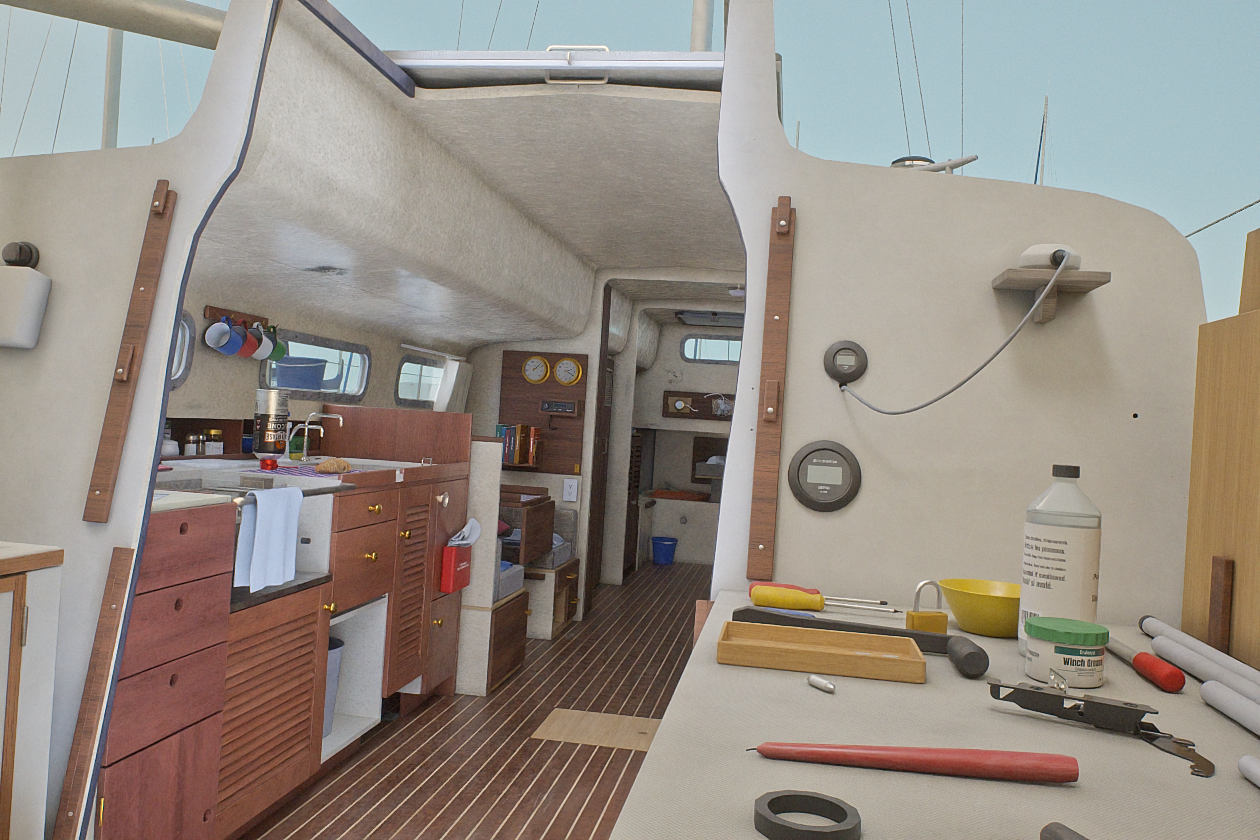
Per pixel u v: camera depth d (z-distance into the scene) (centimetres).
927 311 162.5
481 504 390.6
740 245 456.9
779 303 164.7
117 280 185.1
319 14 212.9
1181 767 81.6
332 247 276.3
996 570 151.6
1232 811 72.1
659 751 77.3
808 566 155.6
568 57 250.9
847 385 161.4
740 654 106.6
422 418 390.2
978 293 162.0
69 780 161.2
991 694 96.2
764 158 172.8
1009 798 71.9
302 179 229.7
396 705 370.2
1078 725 92.1
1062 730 90.1
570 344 549.5
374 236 275.8
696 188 355.2
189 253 186.4
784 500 158.5
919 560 153.5
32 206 191.6
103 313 183.9
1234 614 124.2
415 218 293.9
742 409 162.9
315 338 381.2
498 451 389.9
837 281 165.8
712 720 86.4
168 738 195.6
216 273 300.8
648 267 543.4
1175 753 84.6
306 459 352.6
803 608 142.4
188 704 201.5
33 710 153.8
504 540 508.8
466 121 287.9
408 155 282.5
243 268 301.5
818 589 154.6
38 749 155.4
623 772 314.7
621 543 674.7
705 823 63.9
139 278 182.8
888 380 160.7
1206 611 132.4
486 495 390.3
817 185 170.2
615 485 676.0
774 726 85.8
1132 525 150.4
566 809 282.2
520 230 398.3
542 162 331.6
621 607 593.2
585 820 275.3
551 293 460.3
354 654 321.3
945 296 162.6
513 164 334.2
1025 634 119.9
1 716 147.5
